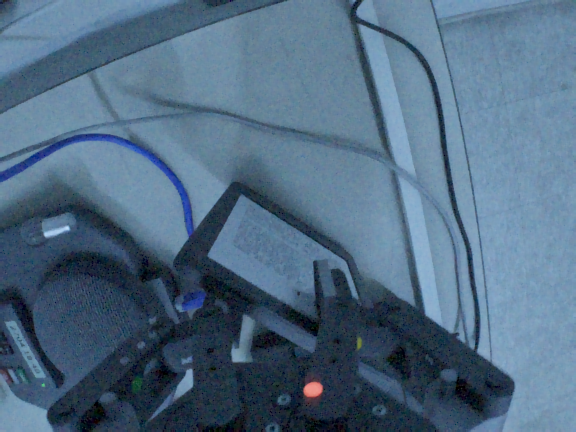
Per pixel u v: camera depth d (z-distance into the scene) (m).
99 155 0.299
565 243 1.080
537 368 1.208
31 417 0.382
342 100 0.284
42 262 0.298
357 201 0.305
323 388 0.094
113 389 0.110
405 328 0.126
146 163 0.300
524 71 0.948
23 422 0.385
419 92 0.281
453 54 0.946
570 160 1.010
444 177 0.298
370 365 0.160
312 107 0.286
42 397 0.339
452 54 0.946
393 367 0.135
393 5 0.264
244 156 0.297
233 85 0.283
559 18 0.901
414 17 0.266
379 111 0.286
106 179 0.304
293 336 0.156
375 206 0.306
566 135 0.990
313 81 0.281
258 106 0.287
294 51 0.275
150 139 0.295
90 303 0.280
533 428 1.290
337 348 0.112
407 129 0.289
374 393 0.101
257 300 0.153
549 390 1.237
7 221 0.317
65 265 0.297
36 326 0.293
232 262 0.172
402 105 0.284
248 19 0.270
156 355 0.138
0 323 0.304
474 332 0.336
